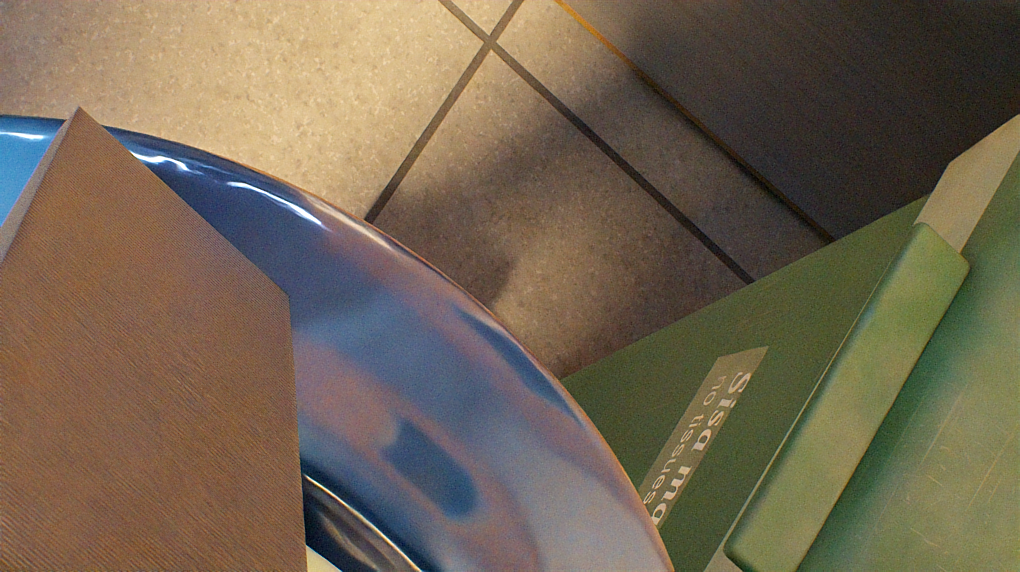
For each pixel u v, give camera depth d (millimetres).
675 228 1405
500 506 139
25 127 137
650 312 1393
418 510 135
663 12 1314
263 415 115
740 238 1420
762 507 713
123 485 95
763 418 882
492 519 138
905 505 714
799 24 1239
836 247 945
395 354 137
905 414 730
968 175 824
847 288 893
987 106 1197
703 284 1407
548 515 141
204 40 1319
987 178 802
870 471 723
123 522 92
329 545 141
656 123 1410
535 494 140
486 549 137
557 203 1381
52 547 86
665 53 1351
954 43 1168
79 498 91
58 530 87
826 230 1412
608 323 1382
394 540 135
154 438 102
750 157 1393
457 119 1366
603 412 1103
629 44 1367
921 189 1305
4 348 96
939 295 744
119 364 105
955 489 717
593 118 1396
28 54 1283
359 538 138
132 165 130
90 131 129
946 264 746
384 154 1347
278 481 110
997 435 724
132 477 97
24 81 1280
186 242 127
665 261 1400
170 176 136
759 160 1390
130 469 97
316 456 133
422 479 136
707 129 1400
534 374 141
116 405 101
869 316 735
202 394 111
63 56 1290
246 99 1323
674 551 873
